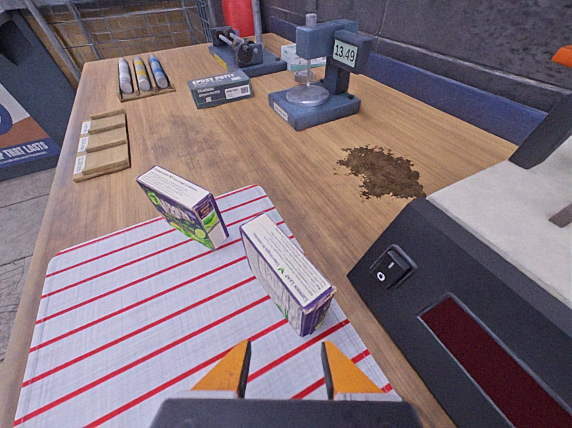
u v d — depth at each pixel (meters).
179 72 0.648
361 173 0.330
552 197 0.154
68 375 0.181
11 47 1.375
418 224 0.156
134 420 0.162
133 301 0.218
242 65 0.582
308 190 0.312
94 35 1.517
